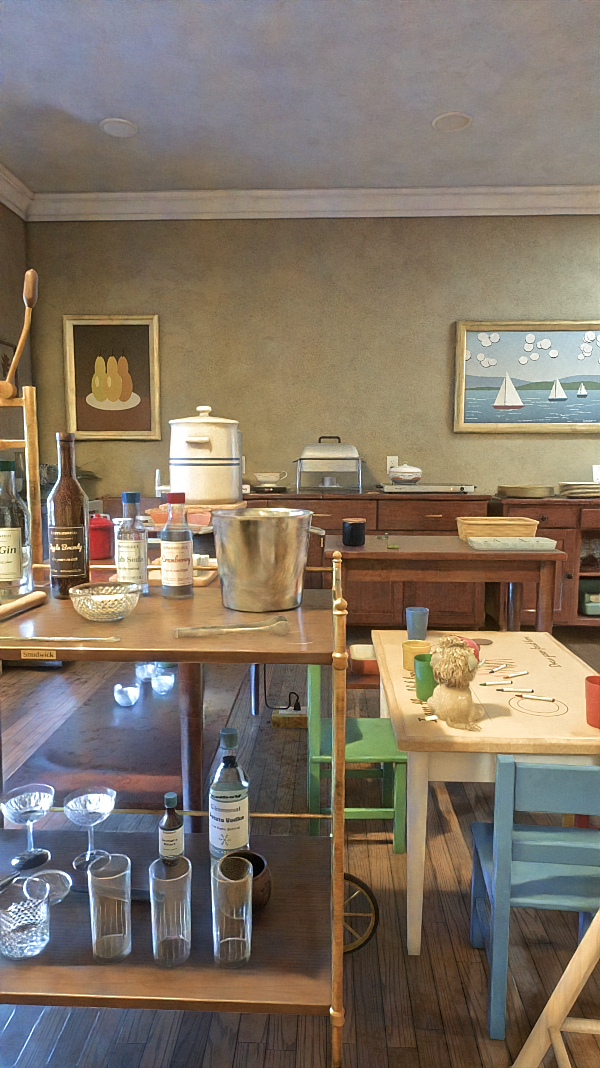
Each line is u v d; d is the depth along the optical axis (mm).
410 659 1838
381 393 4293
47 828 1997
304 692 3155
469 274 4191
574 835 1456
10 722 2793
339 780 935
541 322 4172
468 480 4331
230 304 4271
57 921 1167
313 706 1823
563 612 3926
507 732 1436
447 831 1985
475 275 4190
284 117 3217
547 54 2711
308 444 3943
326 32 2573
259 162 3709
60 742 1897
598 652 3812
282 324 4271
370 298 4231
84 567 1278
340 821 942
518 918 1611
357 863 1828
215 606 1212
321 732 1999
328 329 4263
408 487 3875
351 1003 1359
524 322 4176
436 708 1500
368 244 4196
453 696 1481
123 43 2644
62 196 4142
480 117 3214
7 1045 1261
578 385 4232
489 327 4199
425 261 4193
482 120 3242
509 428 4252
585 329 4183
